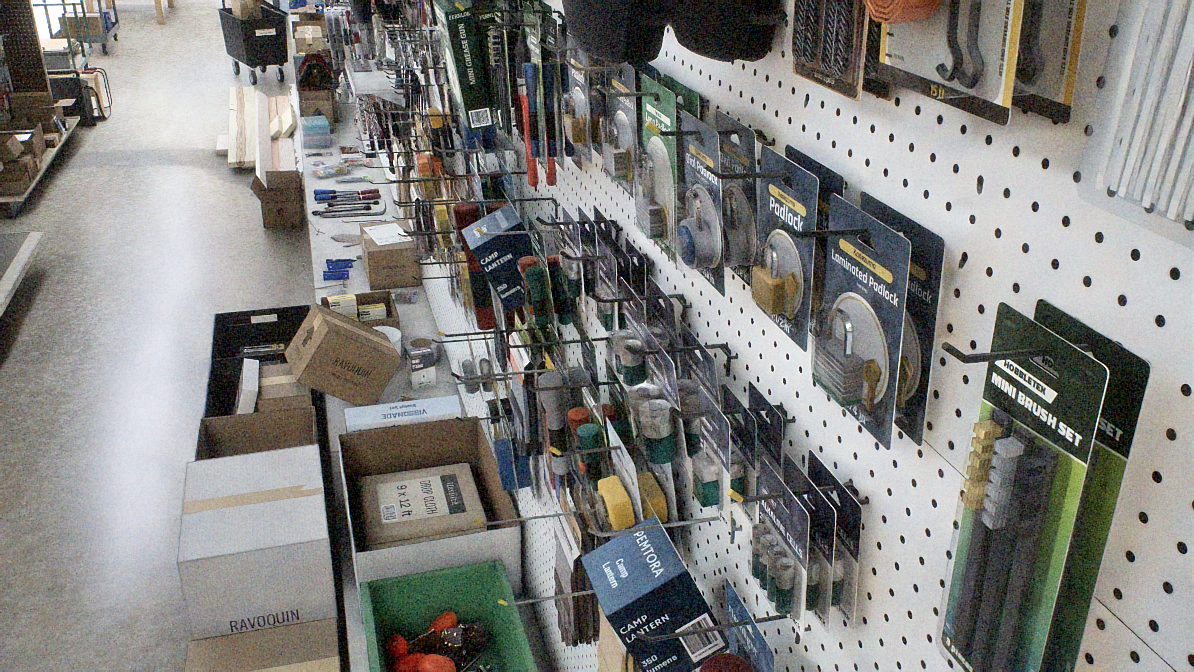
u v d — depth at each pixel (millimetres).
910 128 672
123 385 3685
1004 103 504
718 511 915
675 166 980
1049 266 558
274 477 2402
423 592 2149
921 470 701
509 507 2323
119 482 3131
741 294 969
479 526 2439
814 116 796
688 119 879
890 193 703
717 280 900
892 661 766
